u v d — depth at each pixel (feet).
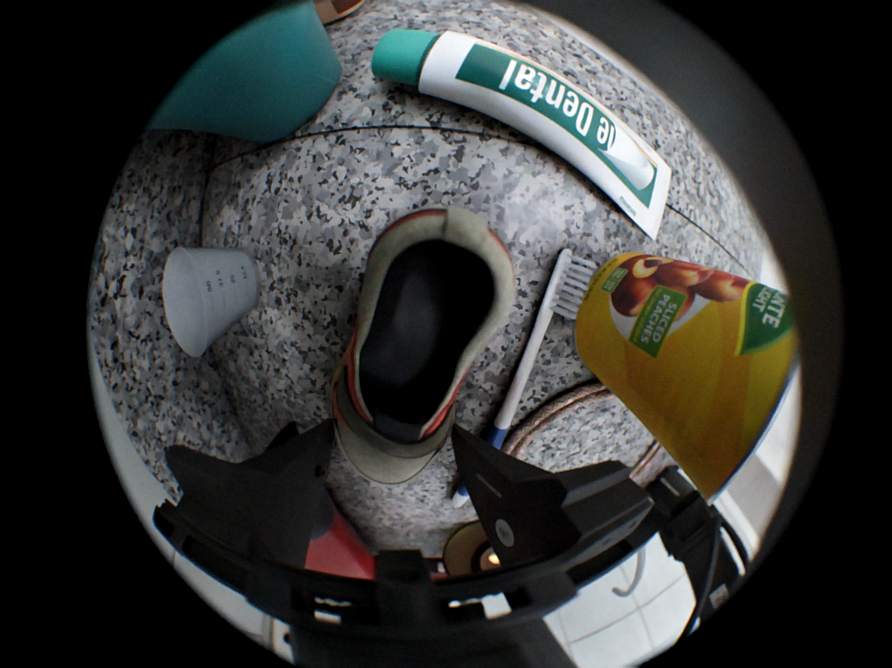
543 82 0.166
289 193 0.260
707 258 0.360
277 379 0.363
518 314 0.363
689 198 0.308
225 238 0.259
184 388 0.217
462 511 0.556
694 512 0.392
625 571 0.663
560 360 0.400
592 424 0.473
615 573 0.675
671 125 0.246
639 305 0.238
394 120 0.245
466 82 0.173
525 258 0.335
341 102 0.217
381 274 0.189
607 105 0.243
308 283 0.314
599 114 0.201
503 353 0.384
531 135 0.243
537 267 0.341
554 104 0.186
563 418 0.452
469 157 0.277
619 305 0.271
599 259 0.344
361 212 0.289
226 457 0.308
